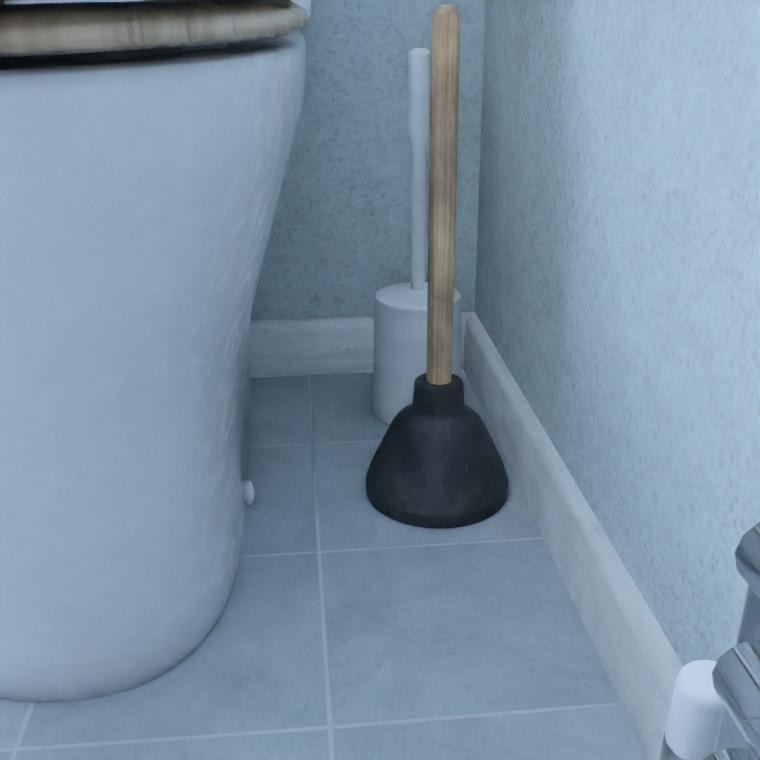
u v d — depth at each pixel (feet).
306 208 3.402
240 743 1.839
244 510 2.556
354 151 3.332
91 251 1.324
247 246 1.703
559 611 2.228
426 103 2.841
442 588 2.320
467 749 1.820
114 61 1.253
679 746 1.047
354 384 3.540
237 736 1.857
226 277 1.658
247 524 2.609
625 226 1.915
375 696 1.962
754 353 1.388
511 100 2.856
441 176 2.347
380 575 2.374
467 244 3.520
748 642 0.826
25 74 1.133
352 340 3.585
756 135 1.348
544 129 2.497
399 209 3.438
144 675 1.981
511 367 3.034
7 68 1.161
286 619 2.209
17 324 1.361
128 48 1.179
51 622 1.828
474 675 2.020
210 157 1.392
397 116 3.296
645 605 1.885
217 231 1.530
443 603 2.262
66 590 1.794
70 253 1.306
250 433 3.025
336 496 2.751
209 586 2.089
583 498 2.289
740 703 0.787
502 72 2.959
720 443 1.518
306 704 1.941
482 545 2.499
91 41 1.121
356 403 3.375
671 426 1.721
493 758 1.797
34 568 1.753
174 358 1.634
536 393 2.721
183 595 1.989
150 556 1.858
